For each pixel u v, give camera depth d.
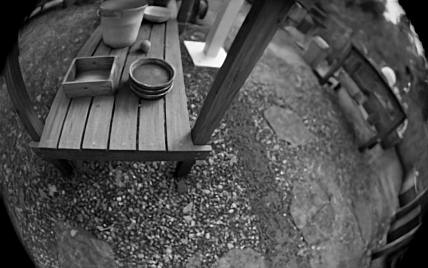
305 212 0.840
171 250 0.539
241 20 2.449
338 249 0.762
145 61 0.513
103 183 0.580
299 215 0.815
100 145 0.372
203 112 0.415
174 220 0.611
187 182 0.720
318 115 1.538
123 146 0.398
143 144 0.423
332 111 1.784
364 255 0.782
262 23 0.223
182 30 0.997
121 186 0.598
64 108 0.372
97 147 0.366
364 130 2.103
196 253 0.558
